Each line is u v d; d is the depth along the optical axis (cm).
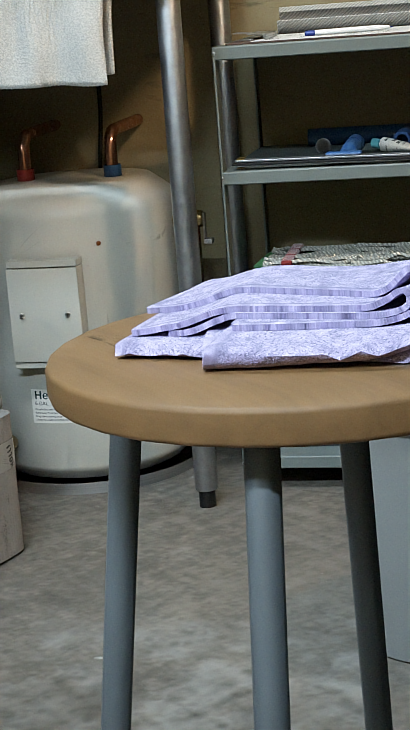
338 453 274.9
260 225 306.3
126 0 301.3
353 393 92.3
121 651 115.8
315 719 192.1
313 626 219.2
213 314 103.9
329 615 222.5
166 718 195.5
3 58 248.7
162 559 249.0
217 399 93.4
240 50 260.9
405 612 203.3
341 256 269.2
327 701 196.6
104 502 278.4
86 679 208.2
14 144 312.4
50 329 276.0
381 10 285.9
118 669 116.2
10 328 282.1
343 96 297.3
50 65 248.5
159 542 256.6
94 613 229.8
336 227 303.4
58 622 227.6
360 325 99.7
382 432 91.7
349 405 91.2
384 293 102.1
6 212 277.0
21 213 275.5
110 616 115.3
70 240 274.8
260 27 297.5
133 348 103.9
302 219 304.4
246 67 299.7
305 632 217.5
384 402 91.4
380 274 107.7
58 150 310.9
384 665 128.4
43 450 284.8
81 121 308.6
